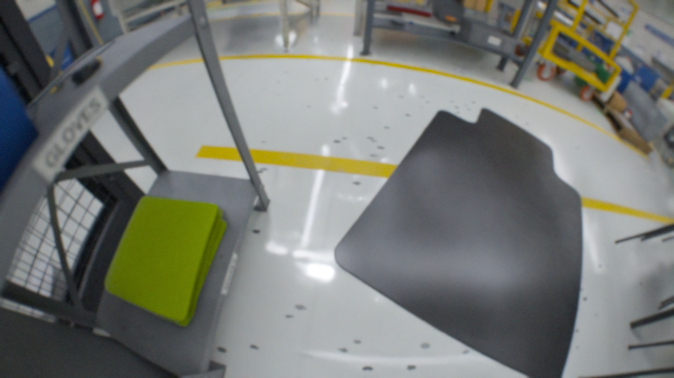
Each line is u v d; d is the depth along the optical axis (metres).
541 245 0.676
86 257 0.462
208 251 0.492
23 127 0.074
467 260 0.647
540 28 0.977
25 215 0.073
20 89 0.163
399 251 0.661
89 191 0.474
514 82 1.362
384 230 0.699
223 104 0.394
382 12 1.562
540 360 0.448
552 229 0.716
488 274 0.620
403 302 0.576
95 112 0.143
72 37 0.212
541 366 0.435
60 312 0.238
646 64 2.201
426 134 0.968
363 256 0.649
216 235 0.528
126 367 0.276
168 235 0.463
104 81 0.146
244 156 0.522
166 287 0.395
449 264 0.640
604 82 1.548
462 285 0.602
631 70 1.842
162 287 0.393
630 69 1.844
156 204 0.510
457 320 0.544
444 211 0.746
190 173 0.645
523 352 0.472
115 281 0.378
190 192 0.605
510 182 0.841
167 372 0.377
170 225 0.479
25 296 0.150
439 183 0.814
